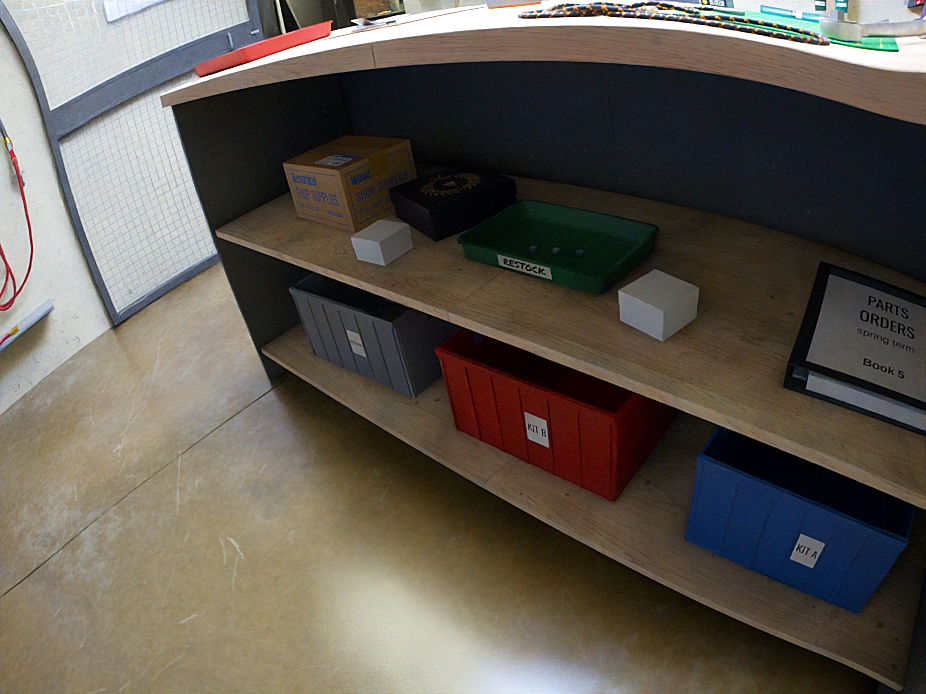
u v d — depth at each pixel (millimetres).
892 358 585
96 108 1918
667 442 1148
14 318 1944
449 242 1131
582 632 966
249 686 943
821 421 591
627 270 919
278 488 1398
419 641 1007
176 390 1840
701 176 1041
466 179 1210
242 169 1496
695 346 748
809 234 928
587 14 536
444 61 605
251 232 1407
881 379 562
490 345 1296
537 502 1090
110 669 953
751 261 900
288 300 1750
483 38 551
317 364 1597
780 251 913
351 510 1306
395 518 1268
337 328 1463
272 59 885
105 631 1045
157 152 2296
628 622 962
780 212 953
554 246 1038
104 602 1122
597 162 1199
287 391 1726
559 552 1124
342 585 1137
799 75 348
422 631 1024
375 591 1115
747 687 774
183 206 2498
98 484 1496
